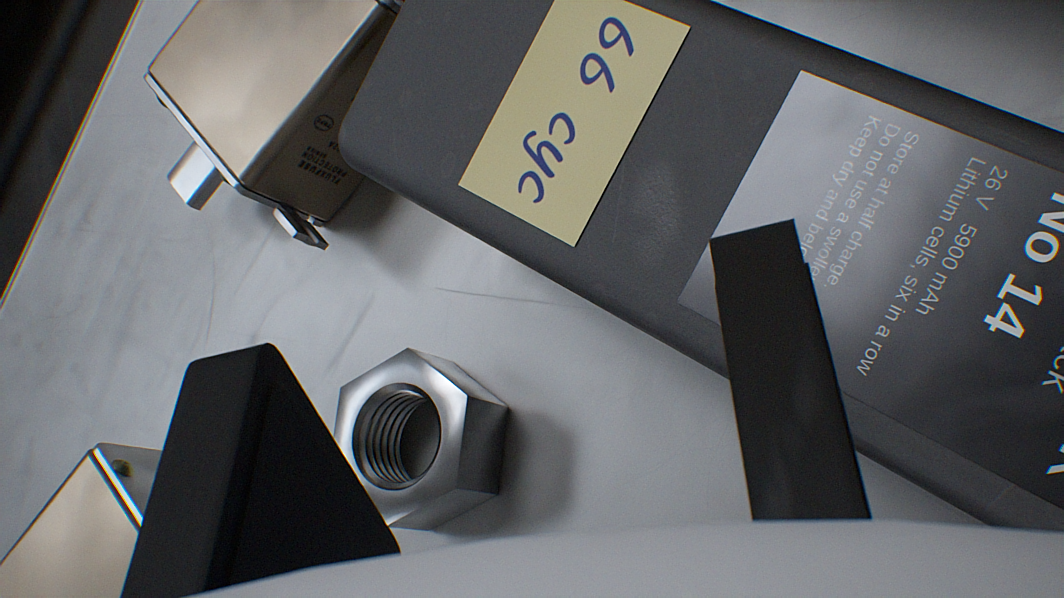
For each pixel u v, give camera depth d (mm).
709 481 227
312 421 66
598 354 242
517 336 252
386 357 265
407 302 266
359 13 248
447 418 236
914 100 164
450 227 264
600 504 236
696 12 182
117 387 300
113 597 247
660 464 232
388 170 204
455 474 233
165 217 304
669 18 183
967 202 157
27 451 310
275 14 259
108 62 1675
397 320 266
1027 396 149
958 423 153
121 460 257
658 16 184
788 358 51
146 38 319
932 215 159
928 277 158
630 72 185
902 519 210
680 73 181
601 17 189
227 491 55
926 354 156
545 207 187
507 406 249
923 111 163
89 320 309
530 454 245
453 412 236
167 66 271
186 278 297
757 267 56
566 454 241
